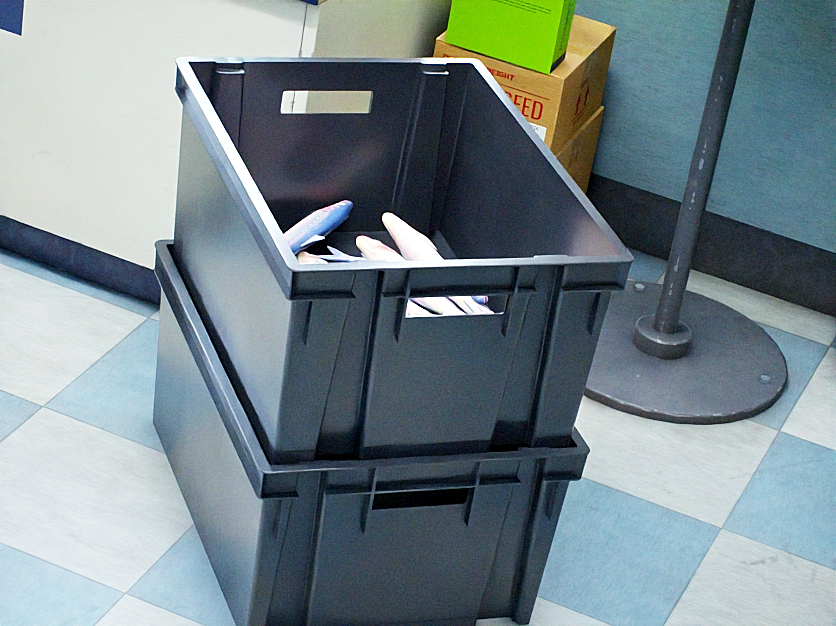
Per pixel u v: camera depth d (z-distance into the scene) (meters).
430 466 2.808
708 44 3.744
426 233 3.236
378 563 2.867
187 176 3.036
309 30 3.203
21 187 3.505
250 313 2.792
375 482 2.781
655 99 3.818
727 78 3.410
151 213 3.430
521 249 3.002
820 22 3.656
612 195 3.920
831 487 3.401
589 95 3.708
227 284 2.883
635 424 3.465
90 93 3.387
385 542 2.851
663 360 3.608
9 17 3.388
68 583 2.930
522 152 2.999
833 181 3.754
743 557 3.212
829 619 3.119
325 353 2.678
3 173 3.507
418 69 3.128
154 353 3.426
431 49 3.685
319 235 3.103
